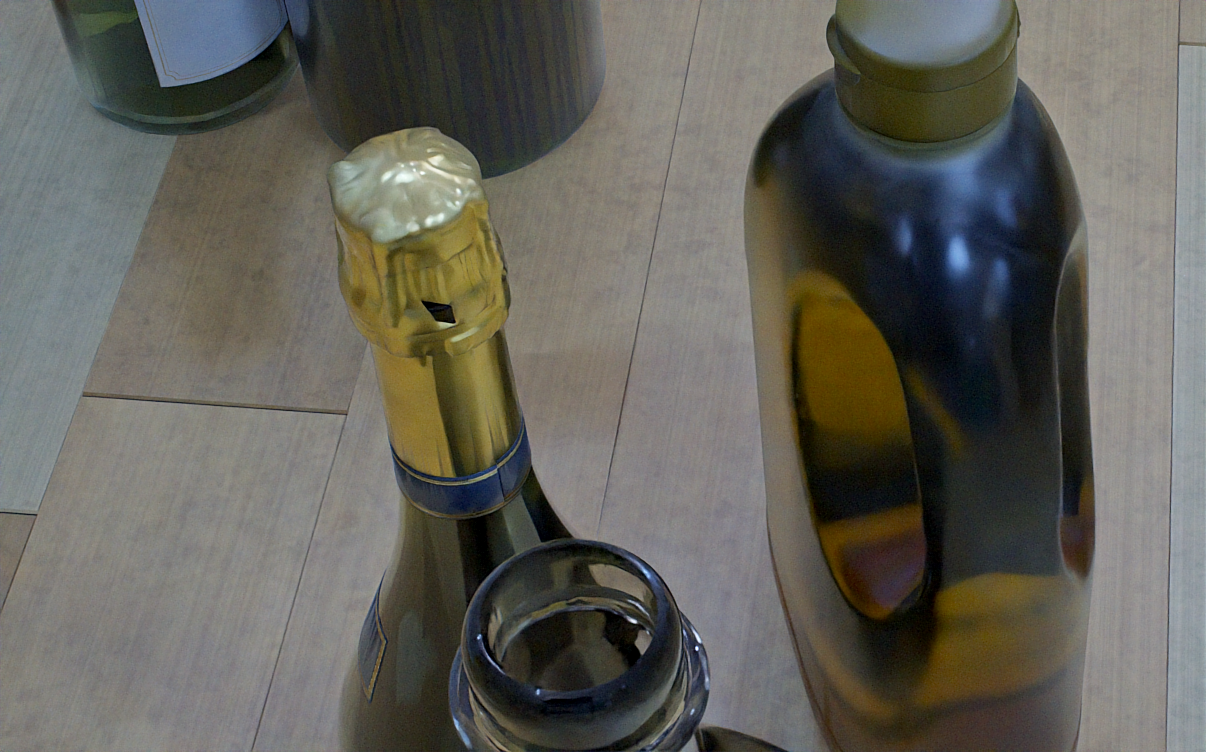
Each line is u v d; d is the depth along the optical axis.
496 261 0.517
